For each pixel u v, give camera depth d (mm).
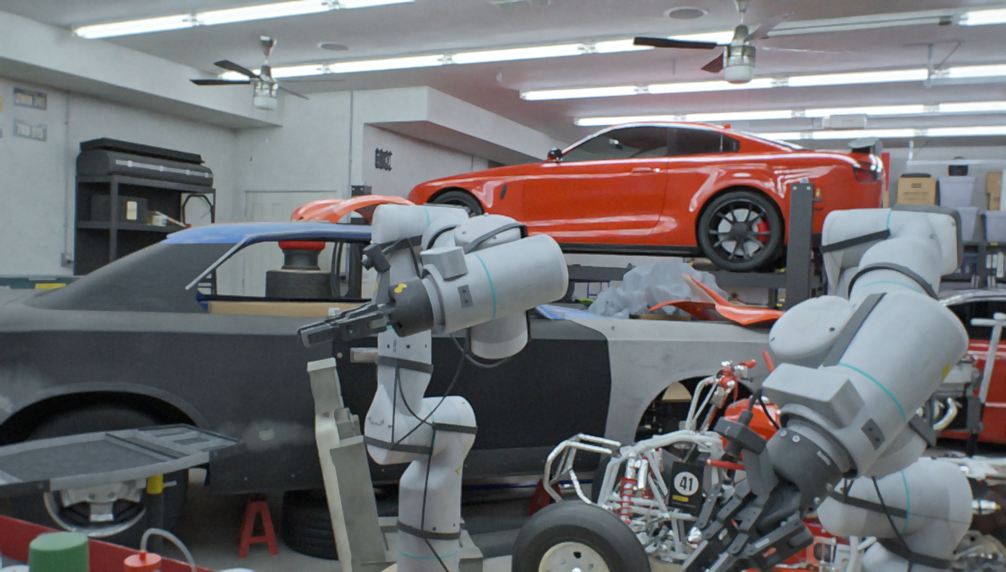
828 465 788
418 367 1584
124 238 7855
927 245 1132
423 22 5887
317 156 8646
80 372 3181
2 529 1457
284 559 3709
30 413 3444
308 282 7971
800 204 6315
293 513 3780
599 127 10125
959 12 5118
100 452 2627
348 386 3585
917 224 1183
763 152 6871
